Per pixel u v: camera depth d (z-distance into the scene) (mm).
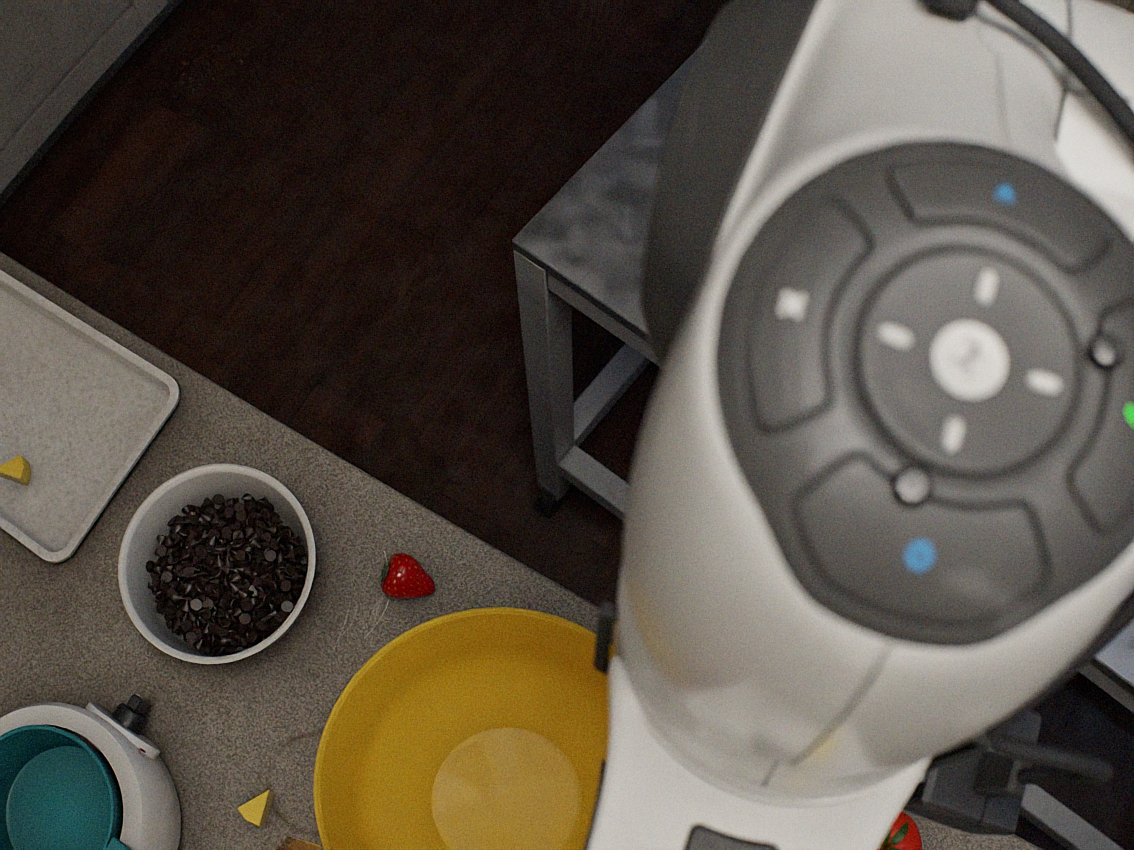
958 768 363
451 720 875
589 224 1103
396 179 1959
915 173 165
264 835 858
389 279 1891
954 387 158
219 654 865
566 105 2010
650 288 244
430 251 1908
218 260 1909
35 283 1031
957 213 162
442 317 1865
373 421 1804
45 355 1003
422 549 939
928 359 159
